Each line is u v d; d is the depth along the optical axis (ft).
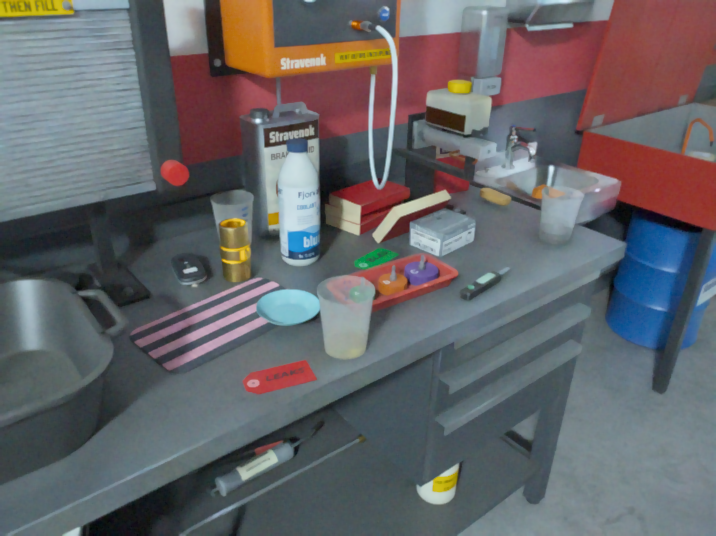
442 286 3.938
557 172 6.851
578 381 7.810
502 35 5.659
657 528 5.809
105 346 2.650
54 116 3.298
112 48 3.344
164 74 3.538
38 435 2.416
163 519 5.152
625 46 7.118
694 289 6.876
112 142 3.539
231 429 2.760
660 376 7.529
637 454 6.674
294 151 3.871
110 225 4.263
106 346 2.650
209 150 4.582
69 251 4.152
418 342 3.414
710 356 8.349
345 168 5.416
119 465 2.553
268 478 5.573
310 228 4.077
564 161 7.741
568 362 5.166
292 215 4.007
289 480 5.555
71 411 2.470
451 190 5.527
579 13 6.192
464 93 4.478
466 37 5.657
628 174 7.083
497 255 4.408
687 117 9.003
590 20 6.940
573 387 7.699
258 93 4.655
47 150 3.345
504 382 4.492
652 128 8.446
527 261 4.328
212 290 3.887
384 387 4.510
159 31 3.428
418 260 4.171
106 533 5.020
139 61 3.437
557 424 5.543
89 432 2.666
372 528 5.104
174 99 3.639
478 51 5.597
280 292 3.732
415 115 4.817
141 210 4.387
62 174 3.443
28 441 2.401
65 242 4.111
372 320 3.598
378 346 3.359
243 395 2.970
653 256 7.987
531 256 4.402
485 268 4.221
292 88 4.826
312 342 3.384
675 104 8.705
